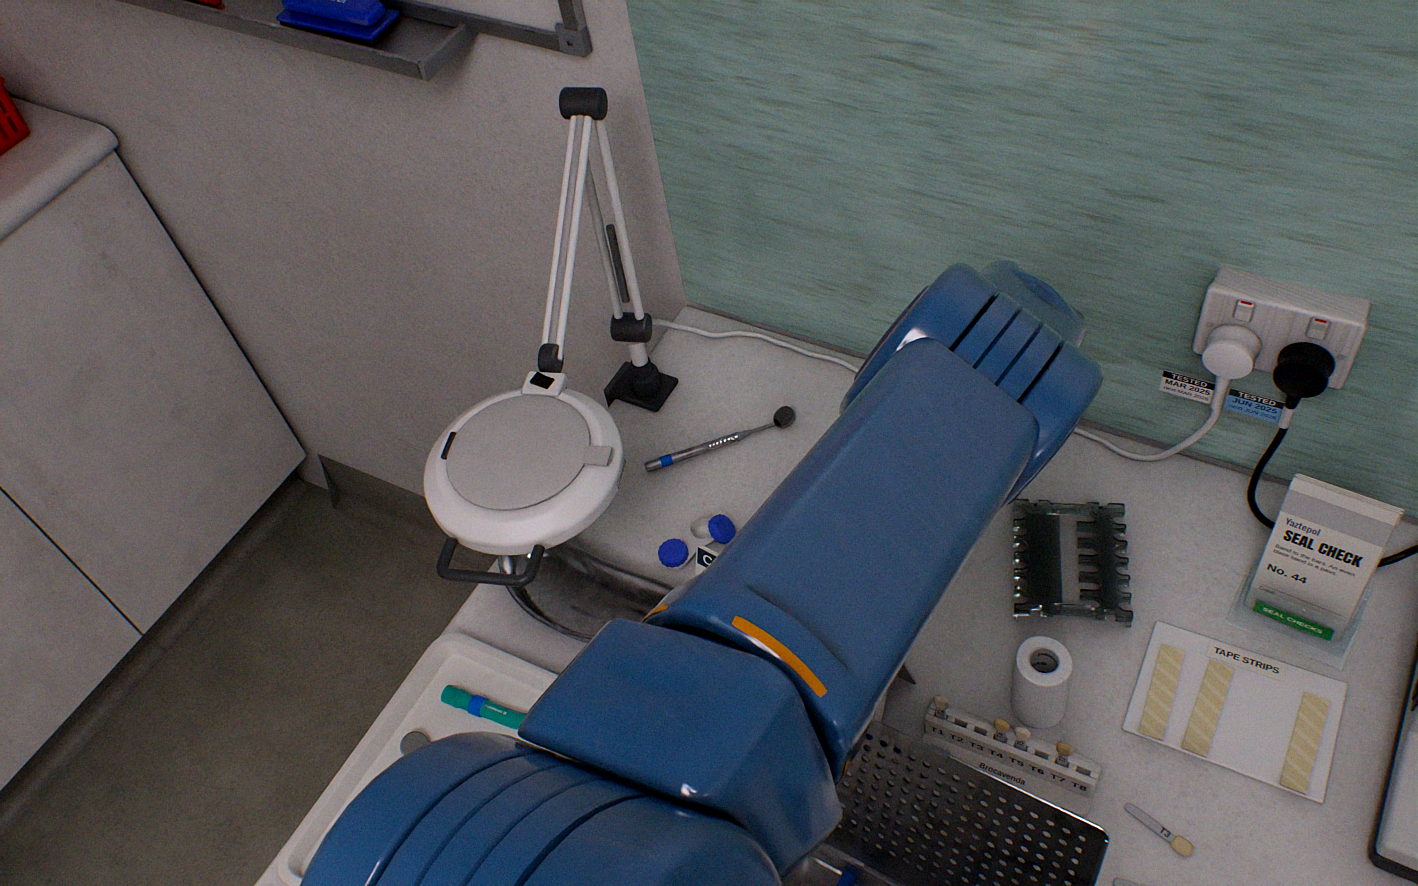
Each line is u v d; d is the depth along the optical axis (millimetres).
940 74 1008
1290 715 1012
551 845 338
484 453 967
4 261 1711
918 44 997
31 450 1835
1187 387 1067
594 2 1145
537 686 1106
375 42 1240
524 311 1605
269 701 2176
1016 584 1121
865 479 477
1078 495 1173
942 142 1058
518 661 1109
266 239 1807
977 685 1064
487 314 1657
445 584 2285
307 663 2215
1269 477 1171
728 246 1297
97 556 1996
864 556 452
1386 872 934
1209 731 1010
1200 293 1043
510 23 1204
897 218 1148
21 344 1770
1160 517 1147
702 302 1392
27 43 1722
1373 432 1065
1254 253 989
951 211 1110
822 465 474
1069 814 820
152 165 1808
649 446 1276
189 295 1994
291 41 1271
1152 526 1142
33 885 2022
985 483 504
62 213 1763
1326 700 1015
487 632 1159
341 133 1509
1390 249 931
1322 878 936
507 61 1264
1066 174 1020
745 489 1226
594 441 969
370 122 1462
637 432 1290
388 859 353
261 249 1838
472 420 993
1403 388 1017
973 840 878
